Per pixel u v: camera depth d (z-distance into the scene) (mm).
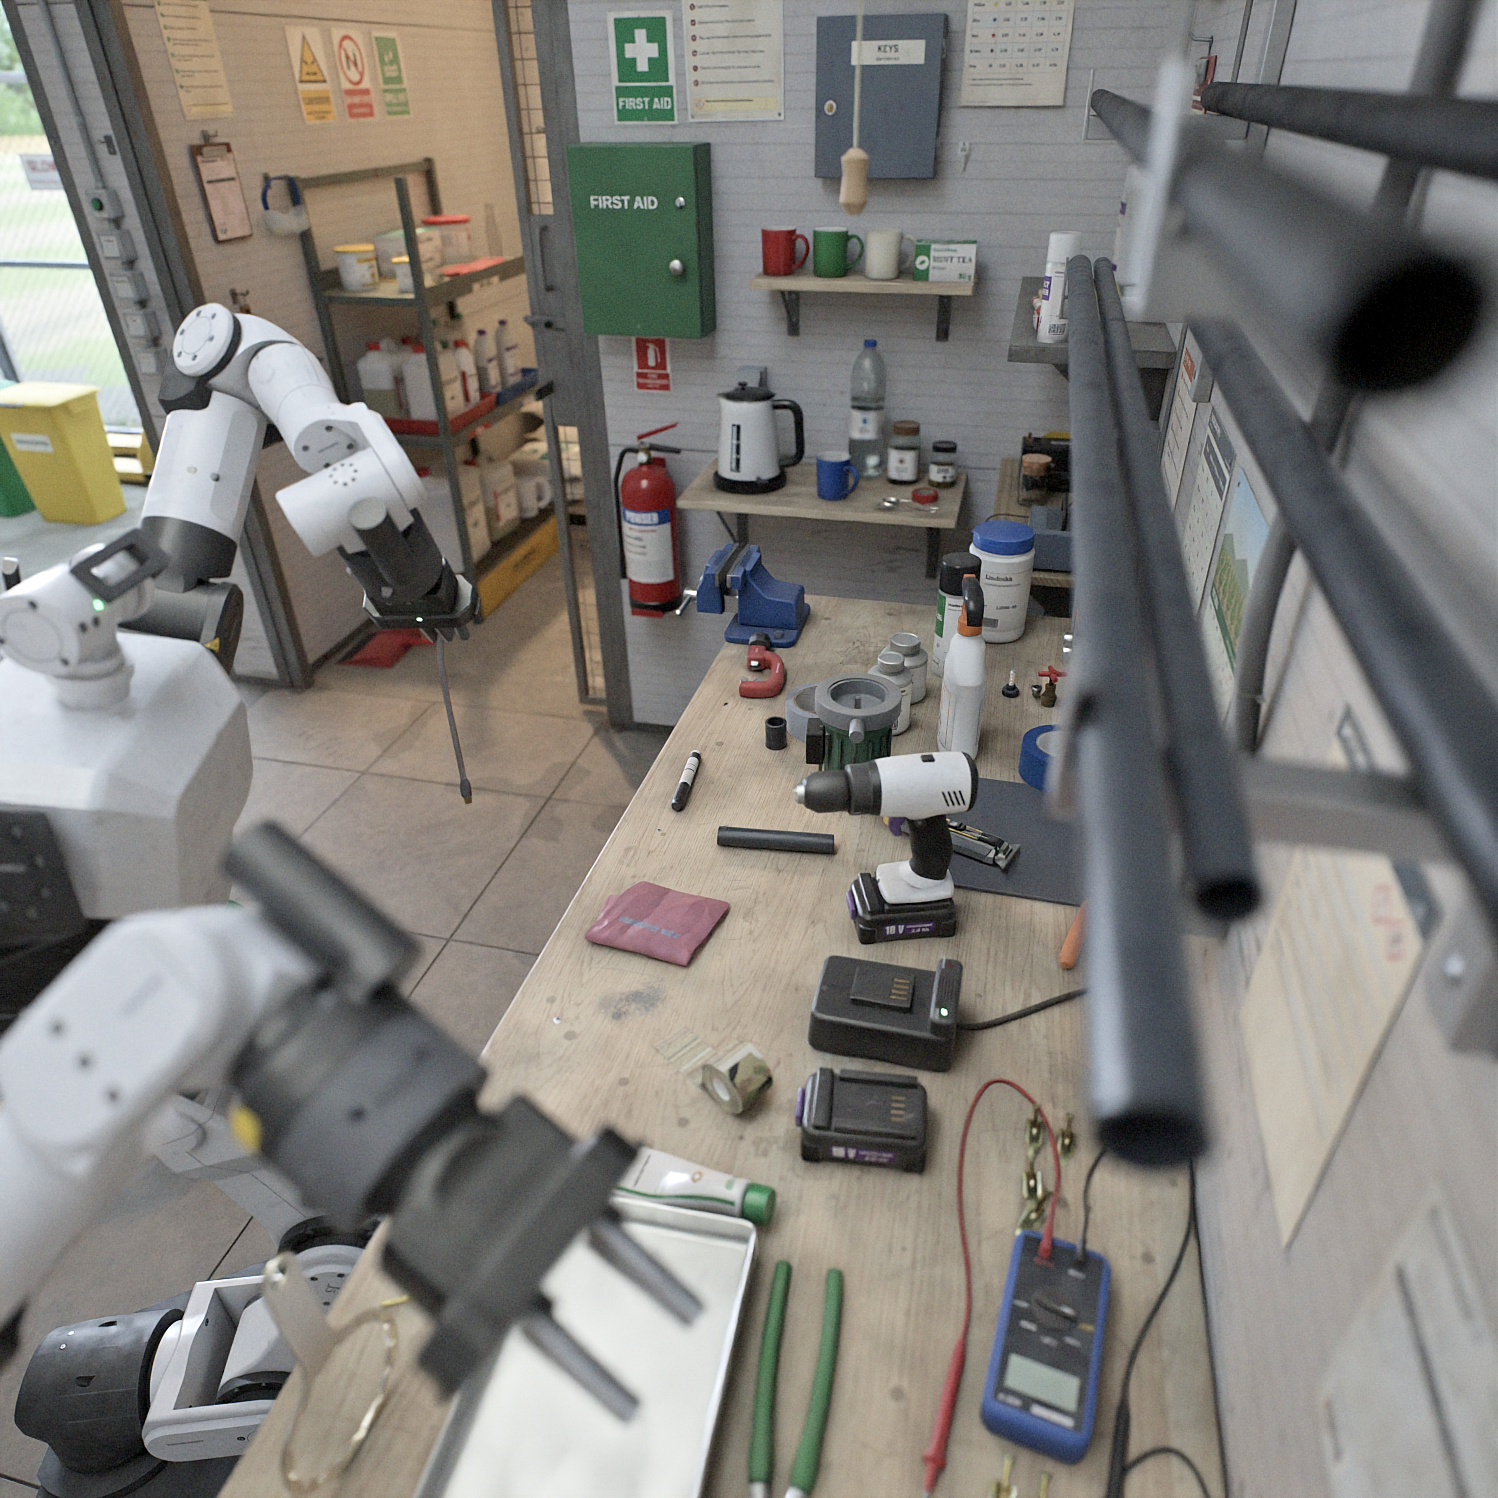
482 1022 2284
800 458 2487
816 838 1326
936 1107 1007
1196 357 1494
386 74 3640
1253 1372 719
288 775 3107
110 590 790
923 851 1158
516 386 4037
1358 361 172
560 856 2768
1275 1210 714
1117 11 2054
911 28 2090
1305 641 805
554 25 2297
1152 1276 863
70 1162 426
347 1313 845
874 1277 865
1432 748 389
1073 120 2166
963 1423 771
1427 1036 521
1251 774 425
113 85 2598
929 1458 739
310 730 3321
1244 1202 786
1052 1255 844
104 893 803
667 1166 942
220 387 1062
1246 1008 834
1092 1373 767
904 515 2360
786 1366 806
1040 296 2105
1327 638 753
